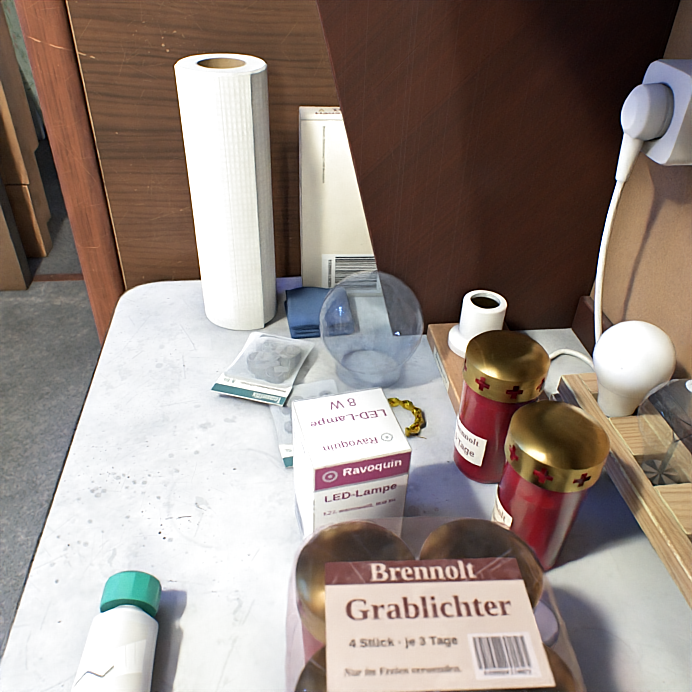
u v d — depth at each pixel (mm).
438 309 657
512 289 654
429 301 650
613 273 623
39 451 1596
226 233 603
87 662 351
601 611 422
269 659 388
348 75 508
